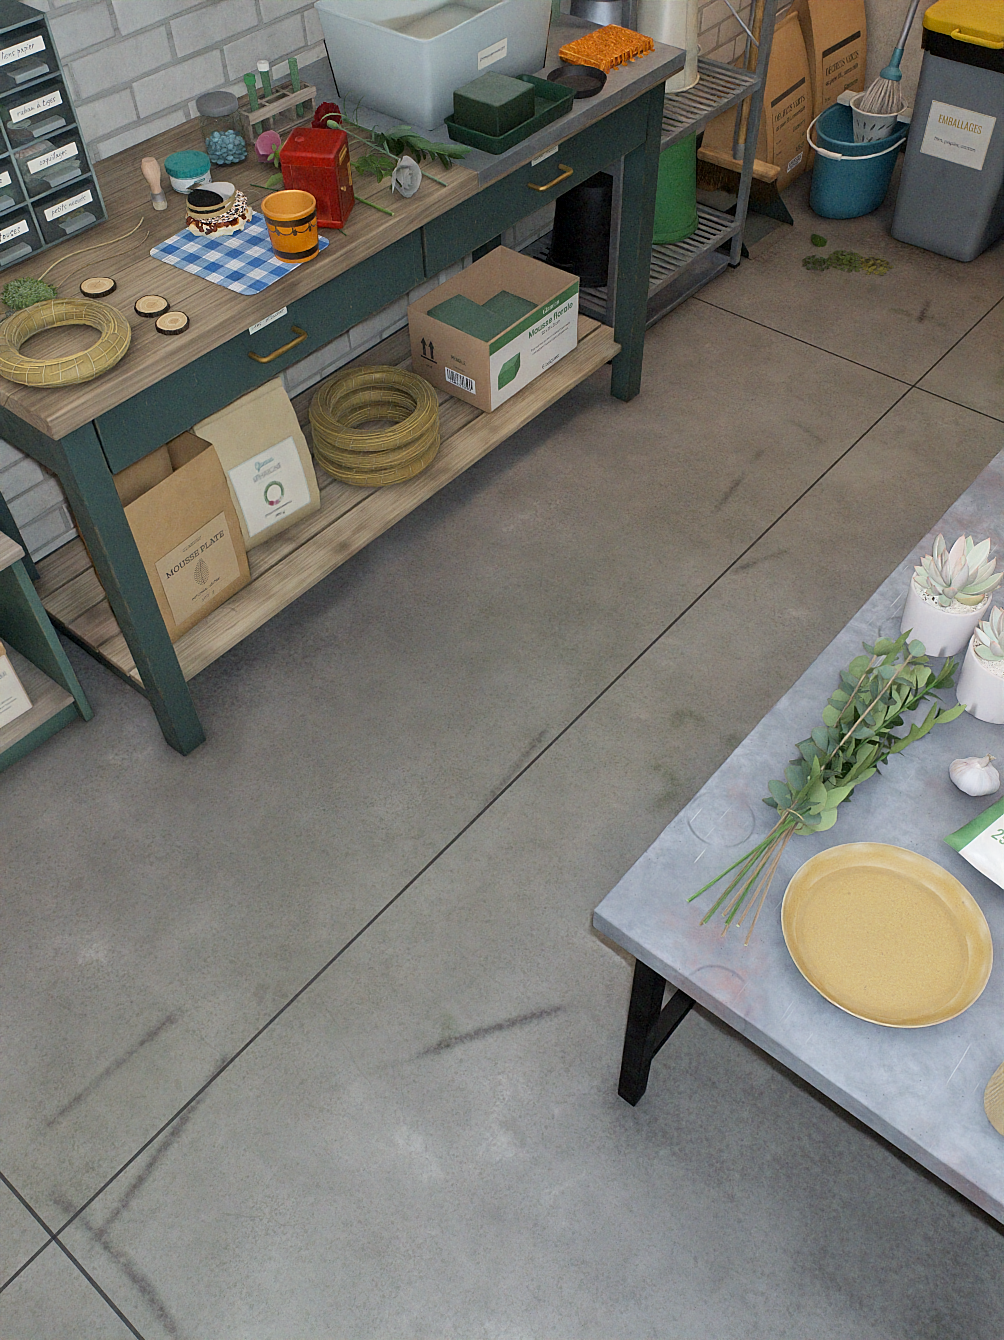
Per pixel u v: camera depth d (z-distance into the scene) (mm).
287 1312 1722
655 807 2287
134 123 2273
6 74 1877
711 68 3189
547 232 3490
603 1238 1778
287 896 2174
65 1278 1760
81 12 2089
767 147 3660
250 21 2360
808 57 3719
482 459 2999
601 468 2966
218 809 2305
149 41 2214
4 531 2371
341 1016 2018
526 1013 2014
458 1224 1795
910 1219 1788
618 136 2511
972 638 1578
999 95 3188
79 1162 1869
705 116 3020
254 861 2225
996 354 3248
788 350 3284
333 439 2607
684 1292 1728
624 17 2588
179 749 2379
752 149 3293
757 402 3131
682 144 3211
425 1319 1712
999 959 1374
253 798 2321
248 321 1907
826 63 3748
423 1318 1713
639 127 2556
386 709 2463
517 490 2917
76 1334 1711
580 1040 1981
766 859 1404
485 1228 1790
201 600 2376
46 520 2566
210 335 1859
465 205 2232
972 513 1882
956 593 1603
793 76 3671
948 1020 1327
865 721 1561
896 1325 1696
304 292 1973
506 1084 1934
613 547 2774
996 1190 1208
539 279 2960
